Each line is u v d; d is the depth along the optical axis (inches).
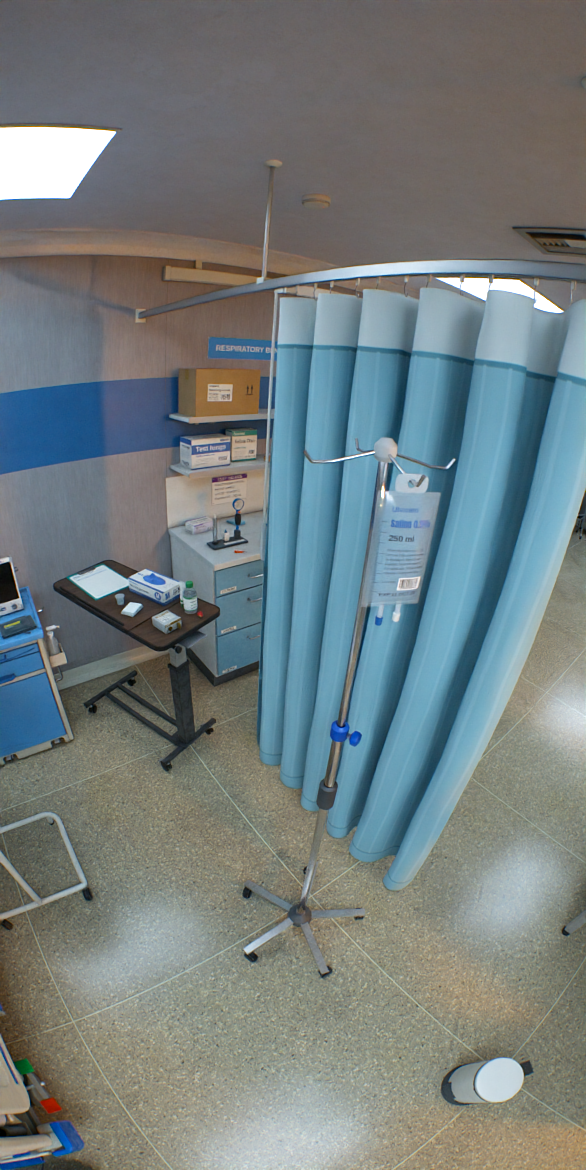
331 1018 45.05
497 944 54.19
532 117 19.52
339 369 39.99
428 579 43.07
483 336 26.73
